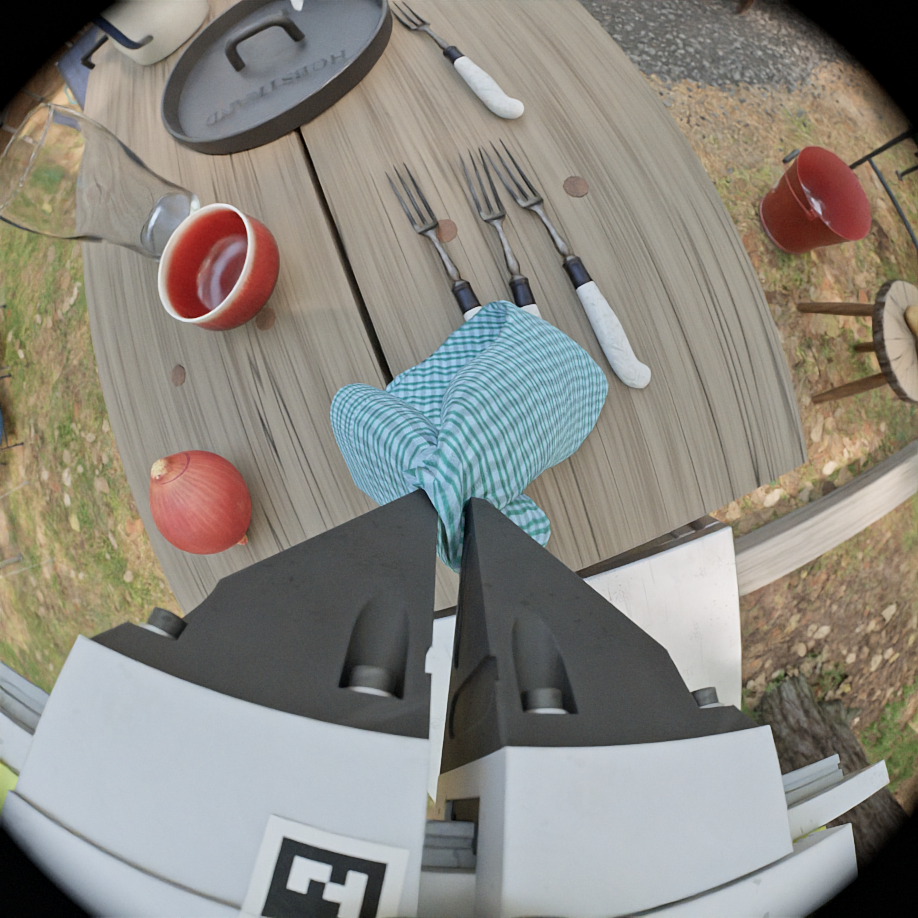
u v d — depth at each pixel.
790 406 0.219
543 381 0.159
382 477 0.130
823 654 0.985
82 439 1.213
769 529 0.930
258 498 0.275
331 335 0.251
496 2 0.190
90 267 0.267
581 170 0.214
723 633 0.263
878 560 0.913
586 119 0.206
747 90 0.729
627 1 0.712
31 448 1.281
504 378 0.138
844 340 0.836
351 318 0.247
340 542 0.066
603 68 0.194
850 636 0.962
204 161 0.240
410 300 0.241
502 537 0.081
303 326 0.252
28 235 1.127
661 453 0.237
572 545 0.253
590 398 0.214
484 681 0.052
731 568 0.255
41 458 1.274
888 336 0.520
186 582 0.298
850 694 0.990
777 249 0.831
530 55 0.199
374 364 0.250
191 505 0.207
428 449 0.098
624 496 0.244
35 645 1.555
